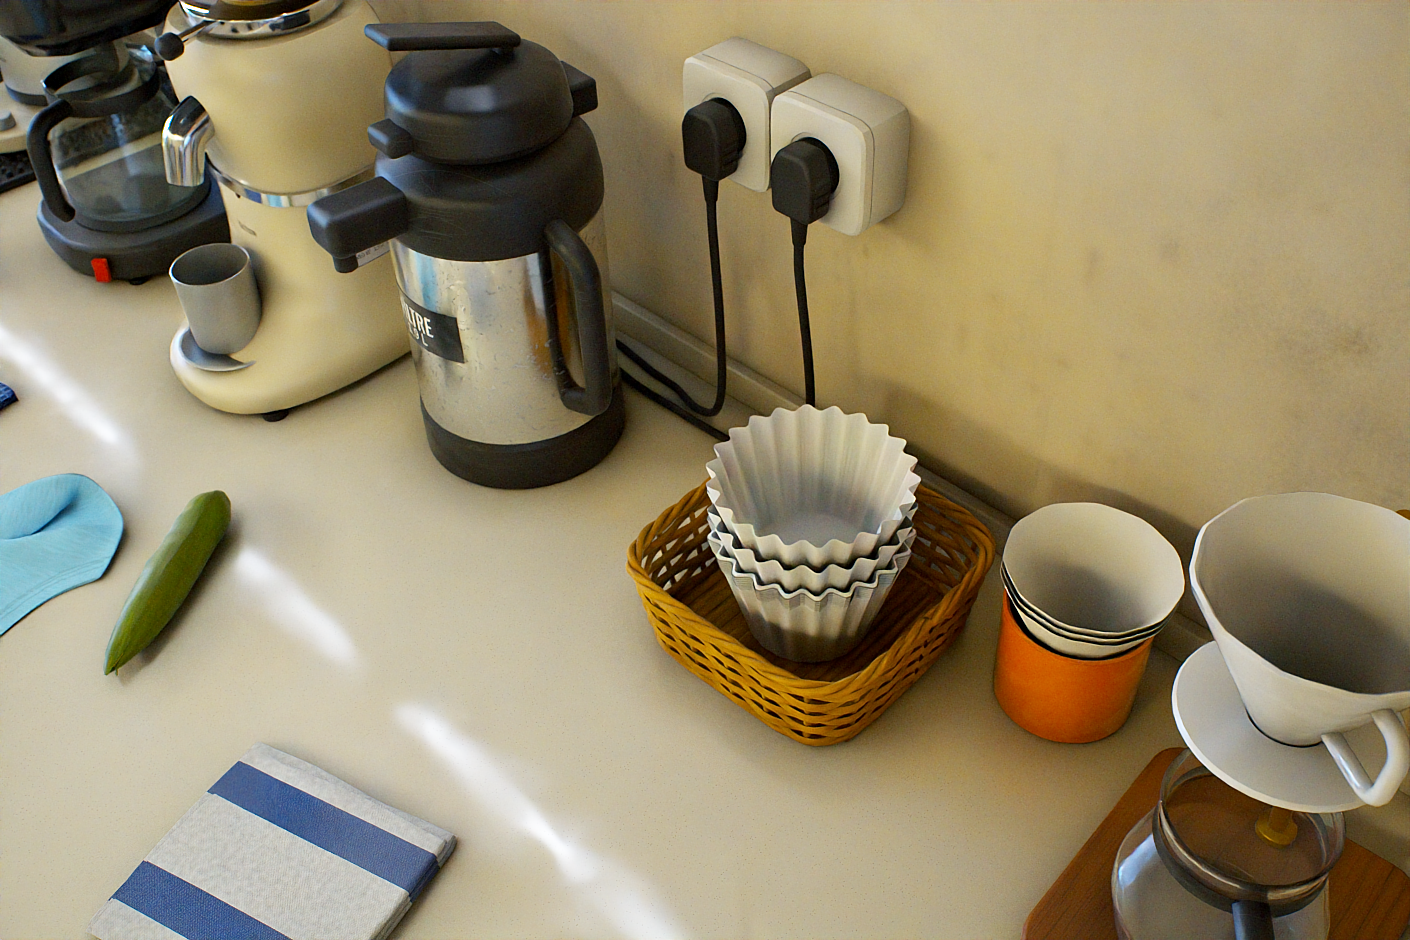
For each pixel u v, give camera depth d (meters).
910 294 0.962
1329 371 0.758
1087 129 0.792
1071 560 0.889
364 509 1.072
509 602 0.995
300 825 0.843
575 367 1.030
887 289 0.977
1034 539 0.877
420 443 1.128
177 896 0.809
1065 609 0.899
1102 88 0.771
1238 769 0.619
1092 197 0.813
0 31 1.138
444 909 0.815
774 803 0.863
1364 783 0.575
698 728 0.907
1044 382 0.913
